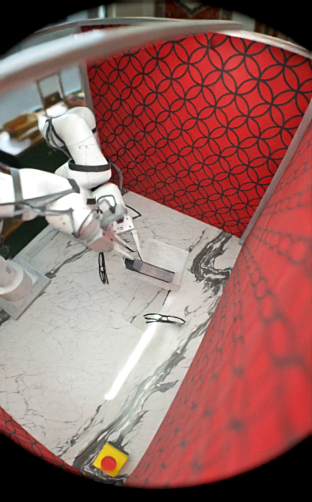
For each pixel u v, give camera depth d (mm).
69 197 450
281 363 143
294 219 290
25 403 570
